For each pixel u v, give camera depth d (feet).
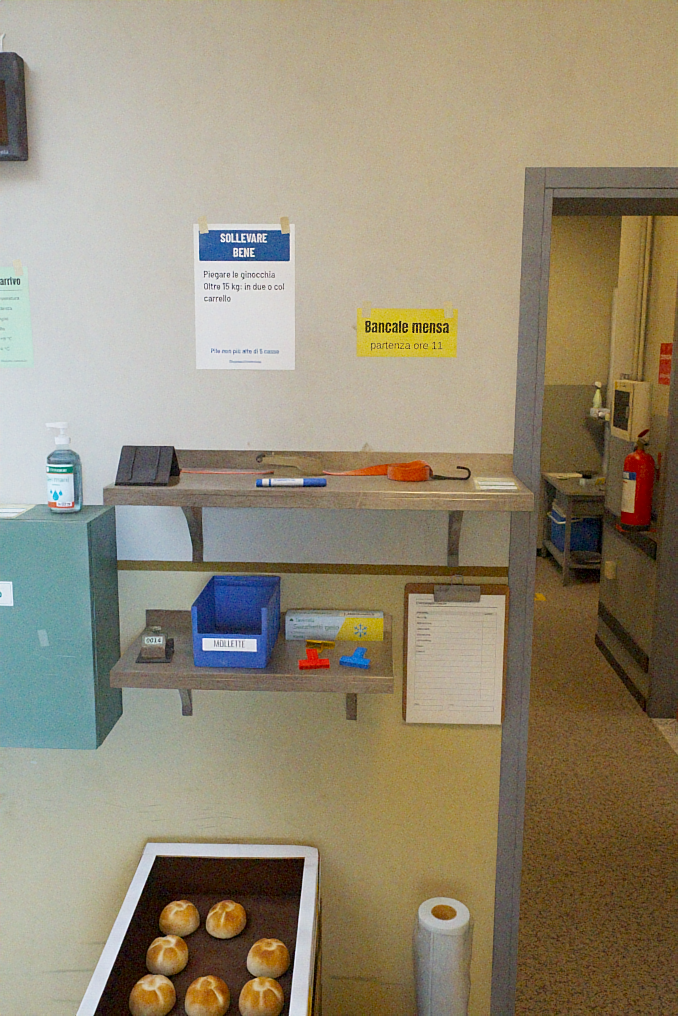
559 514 24.253
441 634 6.478
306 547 6.454
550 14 5.774
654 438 14.768
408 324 6.148
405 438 6.288
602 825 11.445
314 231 6.070
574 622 19.786
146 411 6.331
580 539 23.995
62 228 6.135
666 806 11.929
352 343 6.189
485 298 6.100
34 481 6.453
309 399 6.268
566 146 5.909
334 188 6.016
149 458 5.663
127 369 6.285
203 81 5.933
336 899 6.930
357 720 6.668
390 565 6.452
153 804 6.855
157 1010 5.489
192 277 6.156
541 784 12.498
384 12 5.813
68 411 6.354
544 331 6.102
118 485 5.565
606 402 24.966
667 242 14.250
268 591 6.451
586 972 8.764
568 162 5.926
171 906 6.349
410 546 6.421
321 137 5.963
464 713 6.568
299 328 6.186
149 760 6.793
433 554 6.424
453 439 6.275
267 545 6.464
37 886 7.018
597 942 9.205
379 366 6.209
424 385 6.219
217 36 5.881
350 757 6.721
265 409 6.293
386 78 5.882
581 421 25.210
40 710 6.088
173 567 6.521
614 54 5.800
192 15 5.865
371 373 6.219
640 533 15.297
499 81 5.857
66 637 5.989
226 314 6.187
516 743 6.626
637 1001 8.383
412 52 5.848
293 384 6.255
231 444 6.347
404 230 6.044
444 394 6.224
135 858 6.940
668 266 14.183
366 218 6.041
